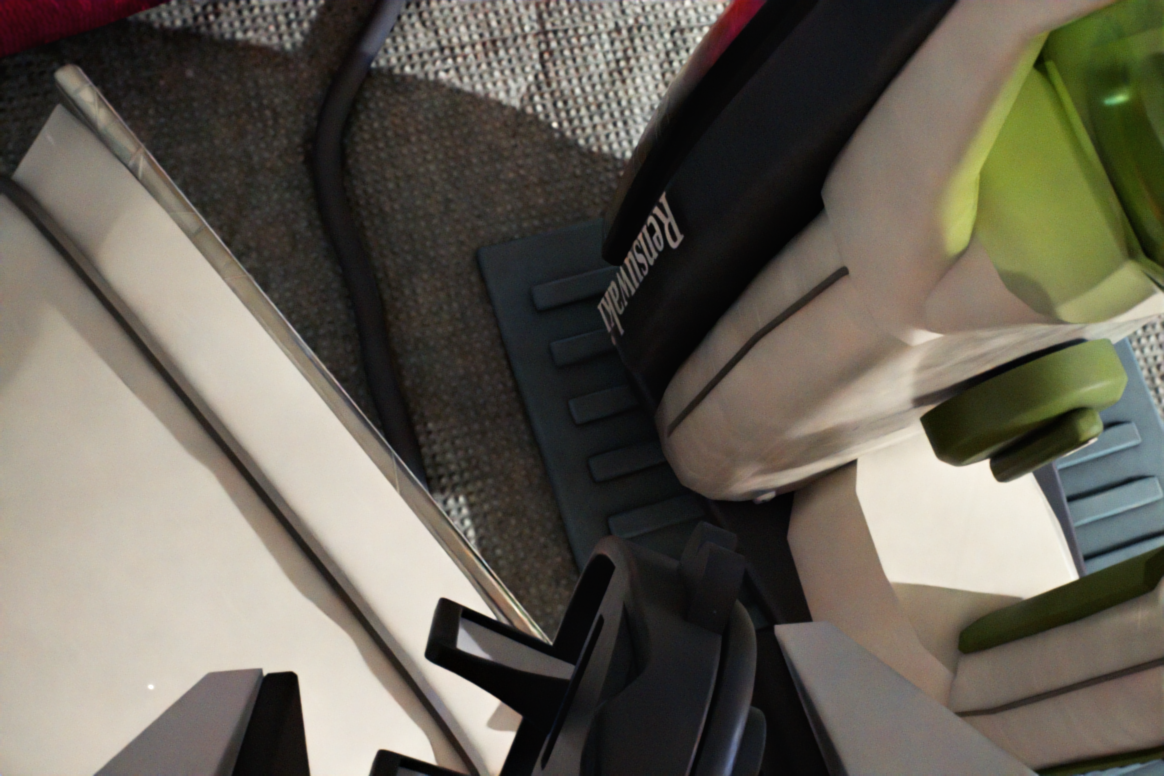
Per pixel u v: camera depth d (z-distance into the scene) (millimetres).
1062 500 383
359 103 393
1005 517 355
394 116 393
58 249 171
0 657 163
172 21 389
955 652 345
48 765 163
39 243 173
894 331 246
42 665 163
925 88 214
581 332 383
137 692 164
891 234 234
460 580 168
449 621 92
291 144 387
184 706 90
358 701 166
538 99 401
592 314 385
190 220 174
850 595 353
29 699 163
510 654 94
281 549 166
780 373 277
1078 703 298
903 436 348
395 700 167
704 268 285
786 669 91
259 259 378
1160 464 401
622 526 370
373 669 166
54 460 167
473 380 379
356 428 171
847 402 285
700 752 72
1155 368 413
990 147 217
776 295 270
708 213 271
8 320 171
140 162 175
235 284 173
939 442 307
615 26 411
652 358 339
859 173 237
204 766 81
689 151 282
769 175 252
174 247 172
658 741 71
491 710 169
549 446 374
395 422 367
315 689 166
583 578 100
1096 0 185
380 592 167
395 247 385
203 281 171
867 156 233
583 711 75
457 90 398
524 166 396
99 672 164
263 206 381
